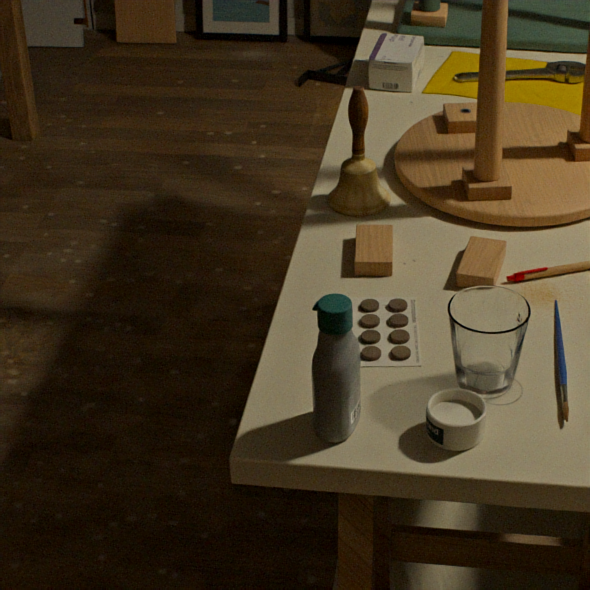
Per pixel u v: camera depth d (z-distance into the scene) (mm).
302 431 1340
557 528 2272
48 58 3895
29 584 2198
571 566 1892
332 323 1251
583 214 1643
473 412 1324
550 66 1986
